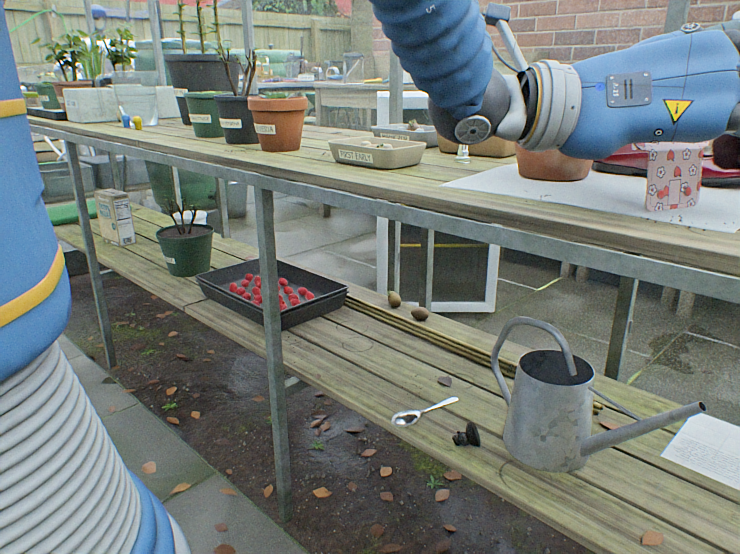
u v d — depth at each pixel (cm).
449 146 105.7
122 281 264.5
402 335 131.7
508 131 54.5
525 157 80.7
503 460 89.8
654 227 57.4
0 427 68.9
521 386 87.3
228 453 146.4
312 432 155.1
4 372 65.8
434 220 71.4
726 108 51.0
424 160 99.1
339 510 127.7
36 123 176.9
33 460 72.5
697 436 95.6
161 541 95.8
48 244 81.3
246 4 169.2
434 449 92.5
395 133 114.8
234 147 115.6
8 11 627.6
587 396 84.6
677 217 60.9
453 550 117.0
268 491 132.9
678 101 52.1
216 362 191.3
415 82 51.5
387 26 46.9
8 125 75.9
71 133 161.1
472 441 90.7
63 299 79.6
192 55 148.3
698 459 90.1
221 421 159.9
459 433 92.6
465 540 119.6
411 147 90.0
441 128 55.3
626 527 76.8
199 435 153.9
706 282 50.7
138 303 240.0
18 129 78.6
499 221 65.2
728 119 51.3
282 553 116.4
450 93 50.6
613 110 53.6
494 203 67.7
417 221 73.5
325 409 165.1
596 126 54.0
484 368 117.2
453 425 98.6
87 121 163.6
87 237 171.5
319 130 146.6
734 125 51.5
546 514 79.2
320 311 140.5
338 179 83.1
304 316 136.8
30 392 73.1
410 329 132.5
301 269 157.3
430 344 127.4
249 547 117.9
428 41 45.9
